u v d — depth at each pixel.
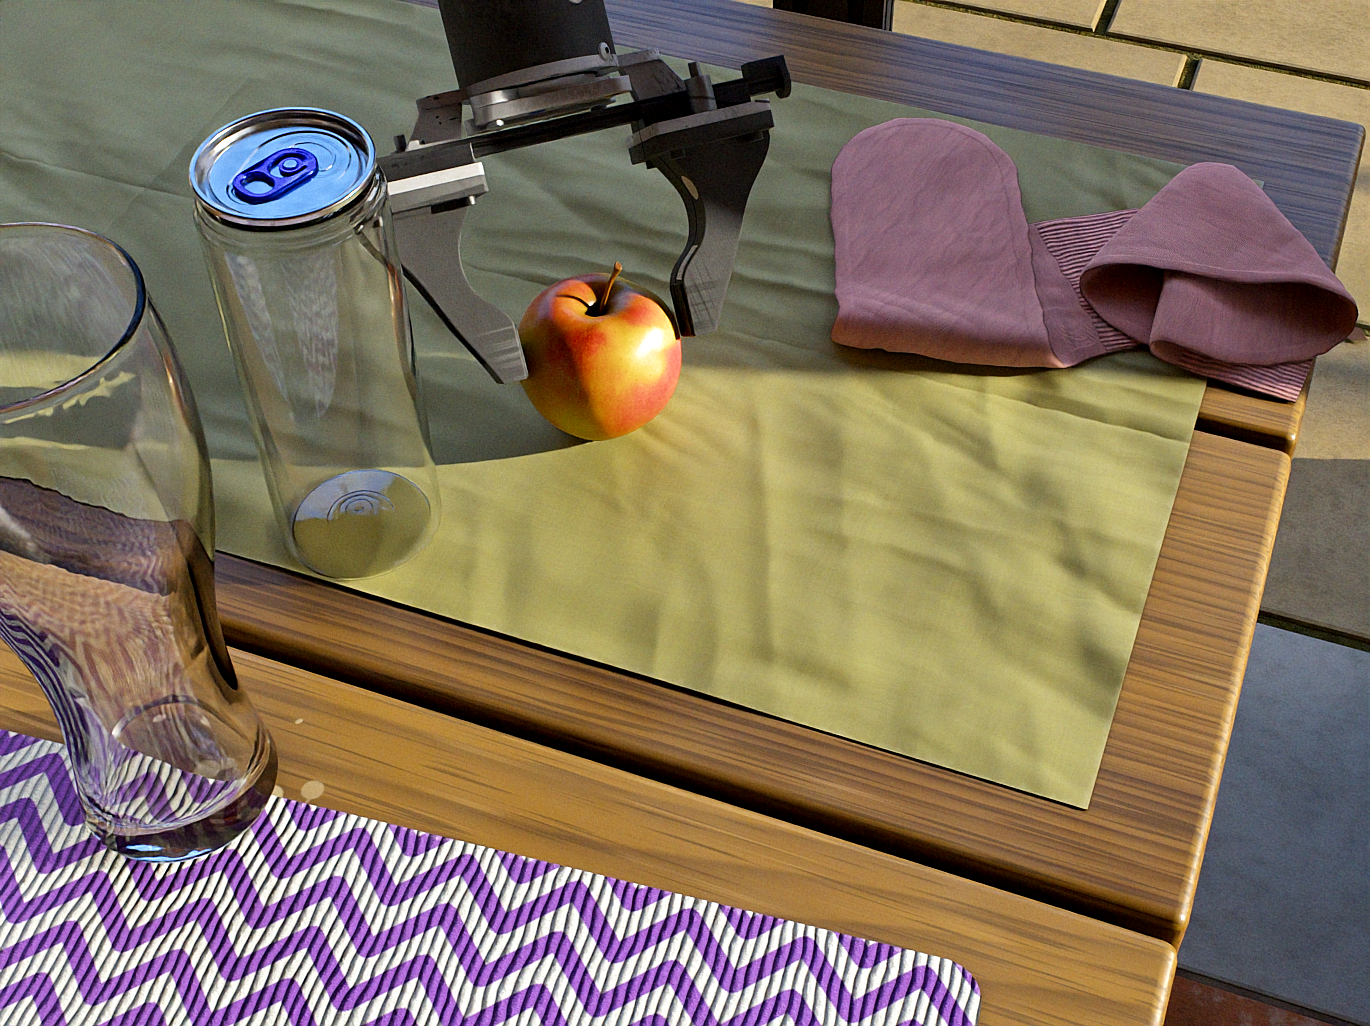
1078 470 0.663
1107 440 0.673
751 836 0.563
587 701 0.599
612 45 0.631
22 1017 0.523
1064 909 0.547
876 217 0.759
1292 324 0.708
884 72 0.836
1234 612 0.620
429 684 0.605
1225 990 1.354
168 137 0.810
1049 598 0.624
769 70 0.653
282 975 0.531
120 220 0.771
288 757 0.586
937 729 0.588
